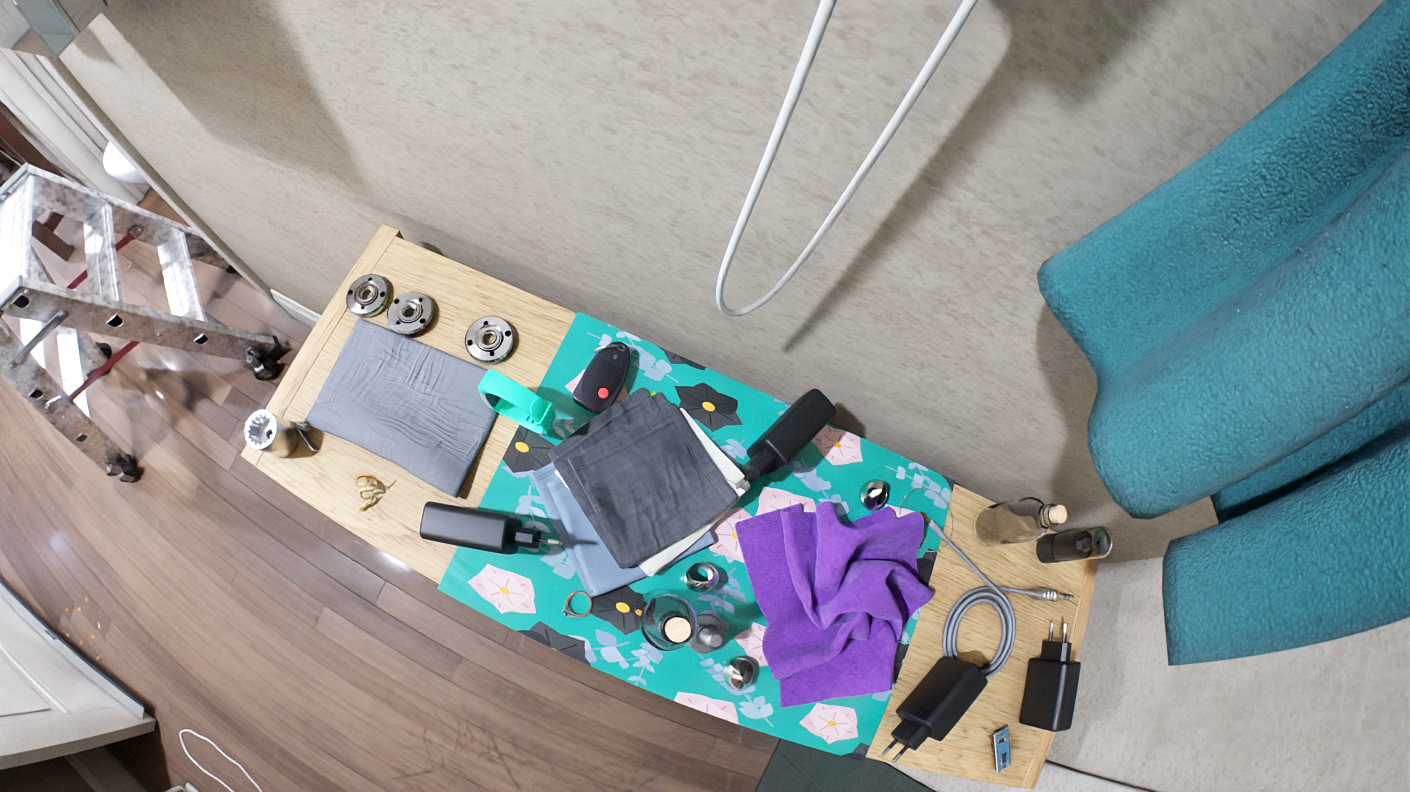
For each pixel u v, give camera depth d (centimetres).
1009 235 21.9
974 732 35.0
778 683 37.6
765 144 25.5
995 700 36.0
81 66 52.0
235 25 33.0
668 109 26.4
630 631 39.2
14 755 51.7
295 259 90.5
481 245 51.2
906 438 46.3
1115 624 41.5
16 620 98.8
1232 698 20.6
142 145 72.5
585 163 33.5
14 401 134.4
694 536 40.8
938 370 34.7
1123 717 33.1
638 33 22.8
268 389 140.2
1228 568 9.4
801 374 45.3
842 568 38.1
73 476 126.8
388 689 113.6
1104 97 13.5
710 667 38.2
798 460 44.3
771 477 43.7
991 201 21.0
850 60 19.0
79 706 84.7
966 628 38.7
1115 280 15.1
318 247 76.8
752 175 27.9
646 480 42.3
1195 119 11.2
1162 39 10.1
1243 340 8.9
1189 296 12.7
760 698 37.2
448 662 116.9
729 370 51.3
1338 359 5.4
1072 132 15.6
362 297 49.0
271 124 46.4
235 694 109.3
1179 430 11.2
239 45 35.5
